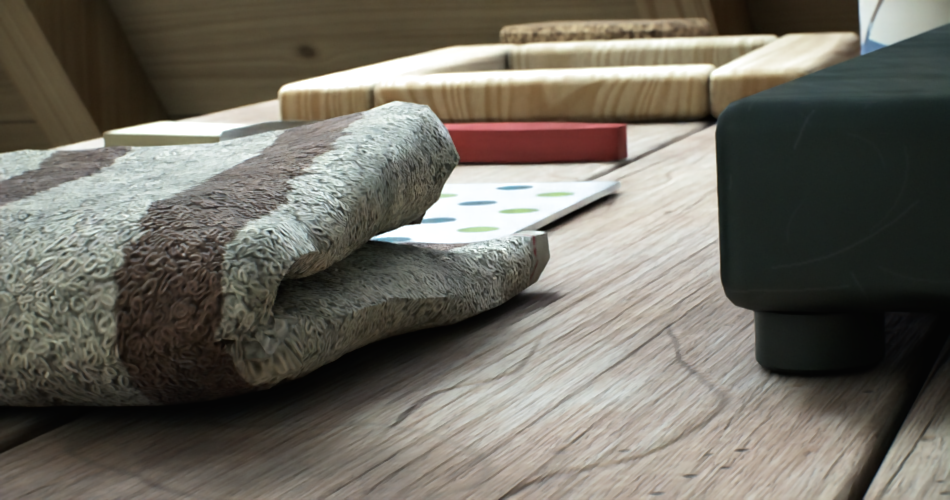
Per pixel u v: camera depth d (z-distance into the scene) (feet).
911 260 1.168
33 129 6.541
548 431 1.134
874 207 1.171
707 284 1.583
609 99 2.971
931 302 1.172
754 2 5.480
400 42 5.882
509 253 1.531
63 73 5.749
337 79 3.160
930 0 2.579
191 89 6.230
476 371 1.305
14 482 1.077
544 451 1.090
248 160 1.408
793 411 1.148
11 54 5.725
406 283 1.367
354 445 1.125
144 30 6.051
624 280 1.623
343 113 3.071
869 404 1.154
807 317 1.221
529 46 3.864
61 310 1.176
